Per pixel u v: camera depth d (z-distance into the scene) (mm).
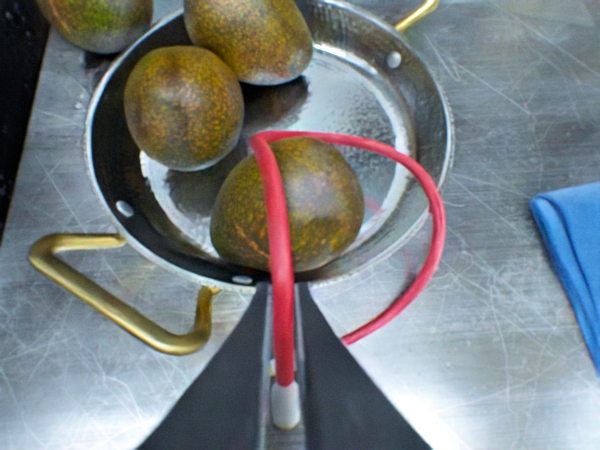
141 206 274
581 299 253
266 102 316
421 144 290
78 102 315
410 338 248
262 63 279
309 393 81
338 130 307
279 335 128
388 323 252
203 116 231
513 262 268
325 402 77
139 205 273
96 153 263
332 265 257
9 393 233
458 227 278
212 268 254
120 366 240
